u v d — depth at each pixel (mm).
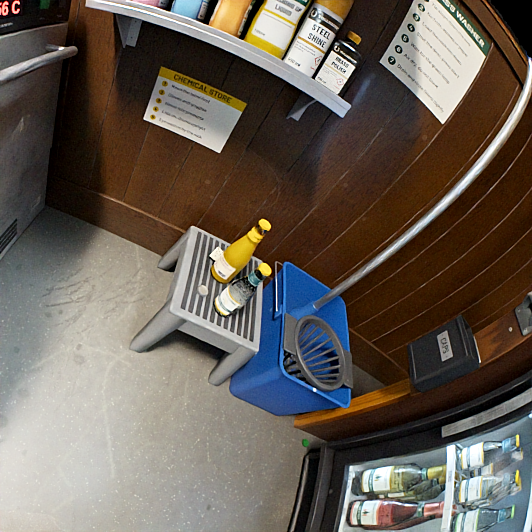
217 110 552
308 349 805
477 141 203
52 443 675
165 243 951
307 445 748
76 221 1018
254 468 705
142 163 761
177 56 487
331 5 208
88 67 584
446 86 188
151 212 888
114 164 800
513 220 209
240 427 759
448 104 213
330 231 637
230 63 451
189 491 659
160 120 635
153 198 842
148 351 828
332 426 678
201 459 703
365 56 280
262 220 543
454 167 294
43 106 598
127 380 778
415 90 254
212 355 854
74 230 996
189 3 323
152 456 692
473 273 400
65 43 546
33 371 751
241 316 664
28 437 672
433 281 520
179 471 682
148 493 647
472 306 454
